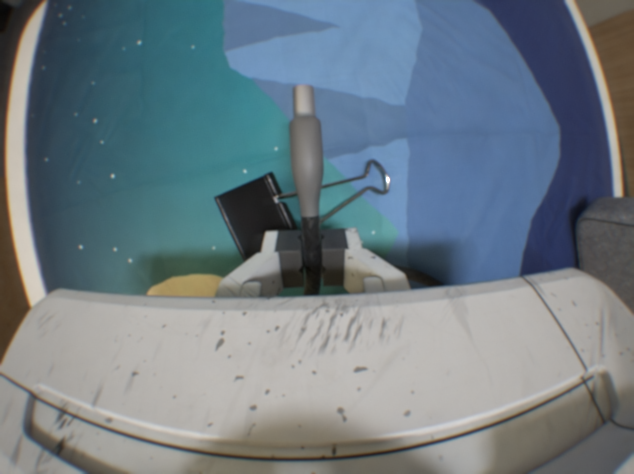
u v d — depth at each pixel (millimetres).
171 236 157
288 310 65
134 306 65
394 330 59
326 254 103
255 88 148
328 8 143
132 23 133
